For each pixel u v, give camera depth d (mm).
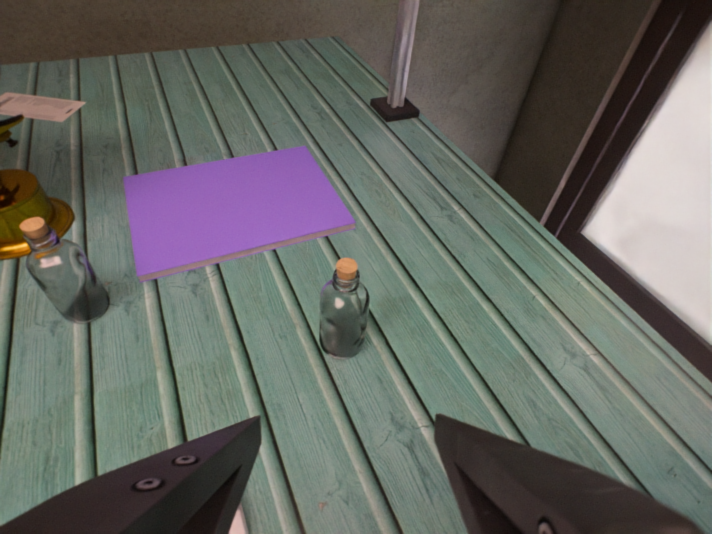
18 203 398
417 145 610
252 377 345
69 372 337
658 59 1063
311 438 315
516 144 1523
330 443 314
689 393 363
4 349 347
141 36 846
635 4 1043
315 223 464
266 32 940
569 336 396
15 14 743
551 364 374
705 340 1164
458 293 423
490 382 357
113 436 306
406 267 442
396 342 378
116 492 78
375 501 289
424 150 602
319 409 331
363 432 321
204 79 706
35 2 744
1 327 360
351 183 536
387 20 1039
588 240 1419
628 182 1242
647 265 1259
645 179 1195
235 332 373
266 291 407
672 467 319
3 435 301
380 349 372
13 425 306
